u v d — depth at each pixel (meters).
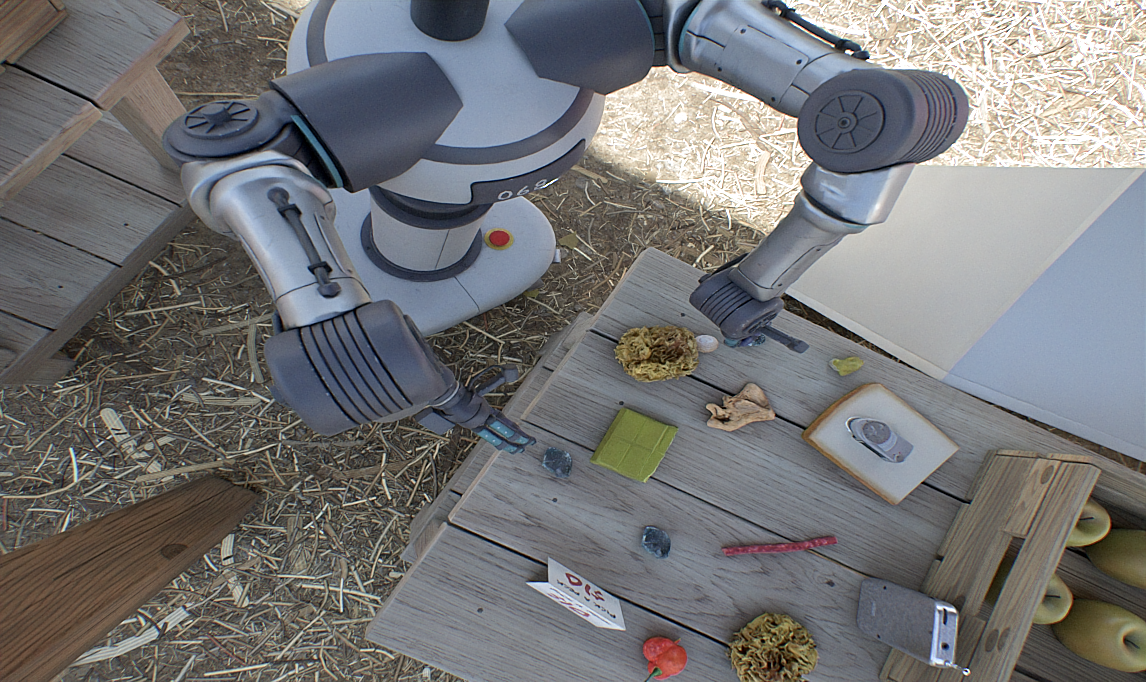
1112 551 0.879
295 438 1.432
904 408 0.902
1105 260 0.907
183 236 1.458
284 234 0.502
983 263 1.022
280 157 0.535
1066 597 0.830
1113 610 0.850
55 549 0.727
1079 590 0.907
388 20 0.587
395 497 1.449
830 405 0.902
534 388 1.318
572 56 0.613
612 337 0.864
